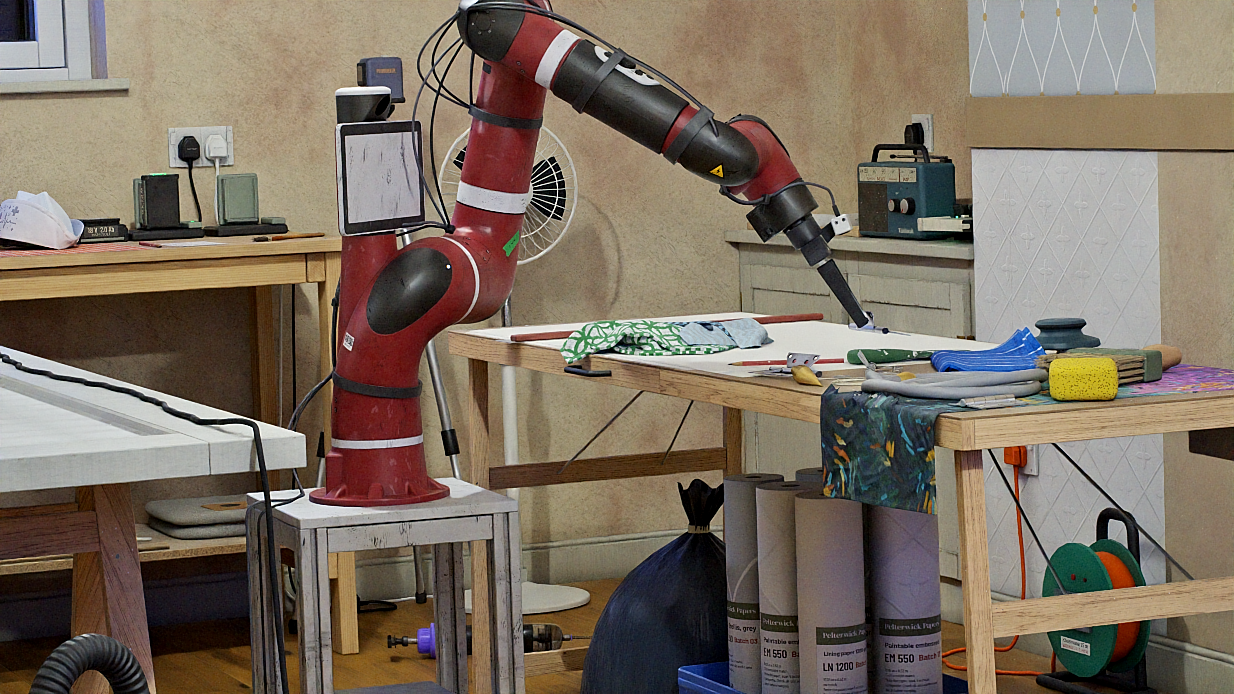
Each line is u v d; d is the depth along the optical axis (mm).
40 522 3558
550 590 6976
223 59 6881
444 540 4525
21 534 3546
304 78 6958
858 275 6828
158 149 6835
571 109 7220
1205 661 5644
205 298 6898
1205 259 5596
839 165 7508
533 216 6968
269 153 6936
